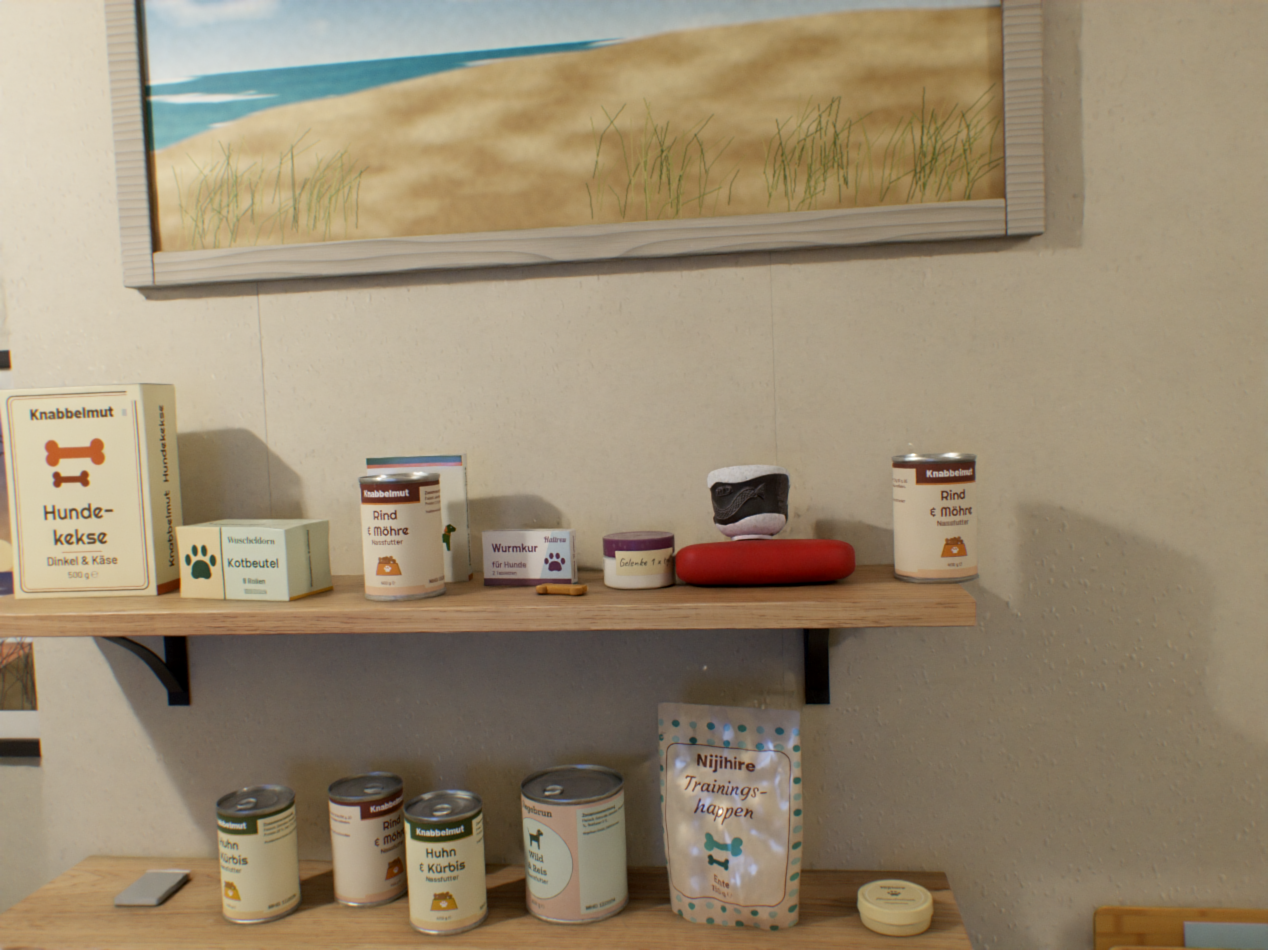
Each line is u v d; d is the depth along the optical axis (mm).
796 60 1024
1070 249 1015
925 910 944
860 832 1080
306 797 1158
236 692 1160
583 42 1050
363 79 1082
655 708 1099
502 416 1099
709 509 1078
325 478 1130
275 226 1105
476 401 1102
